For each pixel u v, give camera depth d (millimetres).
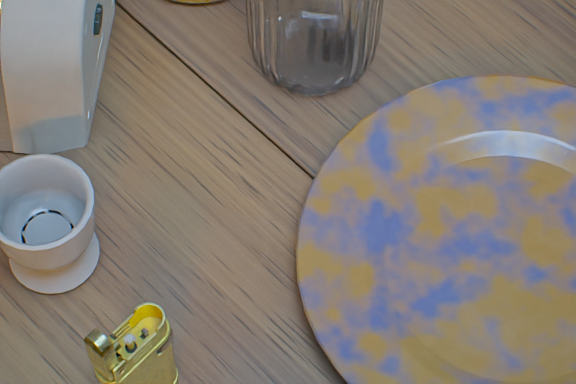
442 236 674
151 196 692
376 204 675
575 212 680
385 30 739
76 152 704
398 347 640
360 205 674
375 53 732
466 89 702
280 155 703
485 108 699
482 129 695
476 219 678
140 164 701
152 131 710
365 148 687
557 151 691
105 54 731
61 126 685
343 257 660
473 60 730
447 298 658
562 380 636
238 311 663
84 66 655
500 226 676
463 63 729
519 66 728
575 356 644
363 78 725
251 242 680
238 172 699
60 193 661
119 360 583
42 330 658
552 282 662
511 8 746
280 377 647
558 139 692
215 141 707
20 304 665
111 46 735
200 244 680
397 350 639
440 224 677
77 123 686
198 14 744
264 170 699
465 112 698
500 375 639
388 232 673
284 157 703
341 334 640
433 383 631
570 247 671
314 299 648
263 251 678
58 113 675
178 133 709
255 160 702
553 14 744
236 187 694
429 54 732
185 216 687
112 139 708
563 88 702
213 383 646
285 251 678
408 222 677
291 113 715
